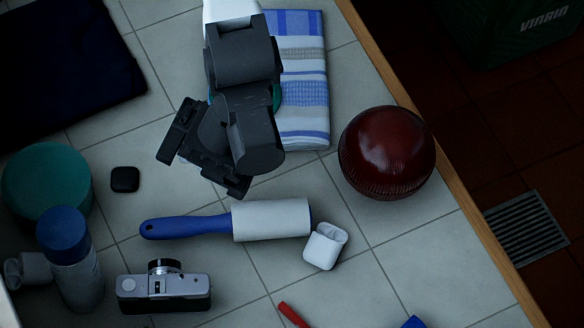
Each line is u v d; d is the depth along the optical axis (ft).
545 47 9.051
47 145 4.957
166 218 4.906
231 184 4.530
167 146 4.537
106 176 5.118
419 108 8.755
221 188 5.110
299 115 5.237
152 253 4.955
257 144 4.122
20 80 5.282
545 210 8.377
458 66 8.941
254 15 4.126
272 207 4.891
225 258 4.956
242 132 4.123
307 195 5.109
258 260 4.956
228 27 4.180
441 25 9.115
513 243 8.247
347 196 5.113
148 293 4.633
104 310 4.828
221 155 4.514
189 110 4.661
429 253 4.999
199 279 4.672
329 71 5.413
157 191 5.092
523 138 8.665
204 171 4.492
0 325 3.686
